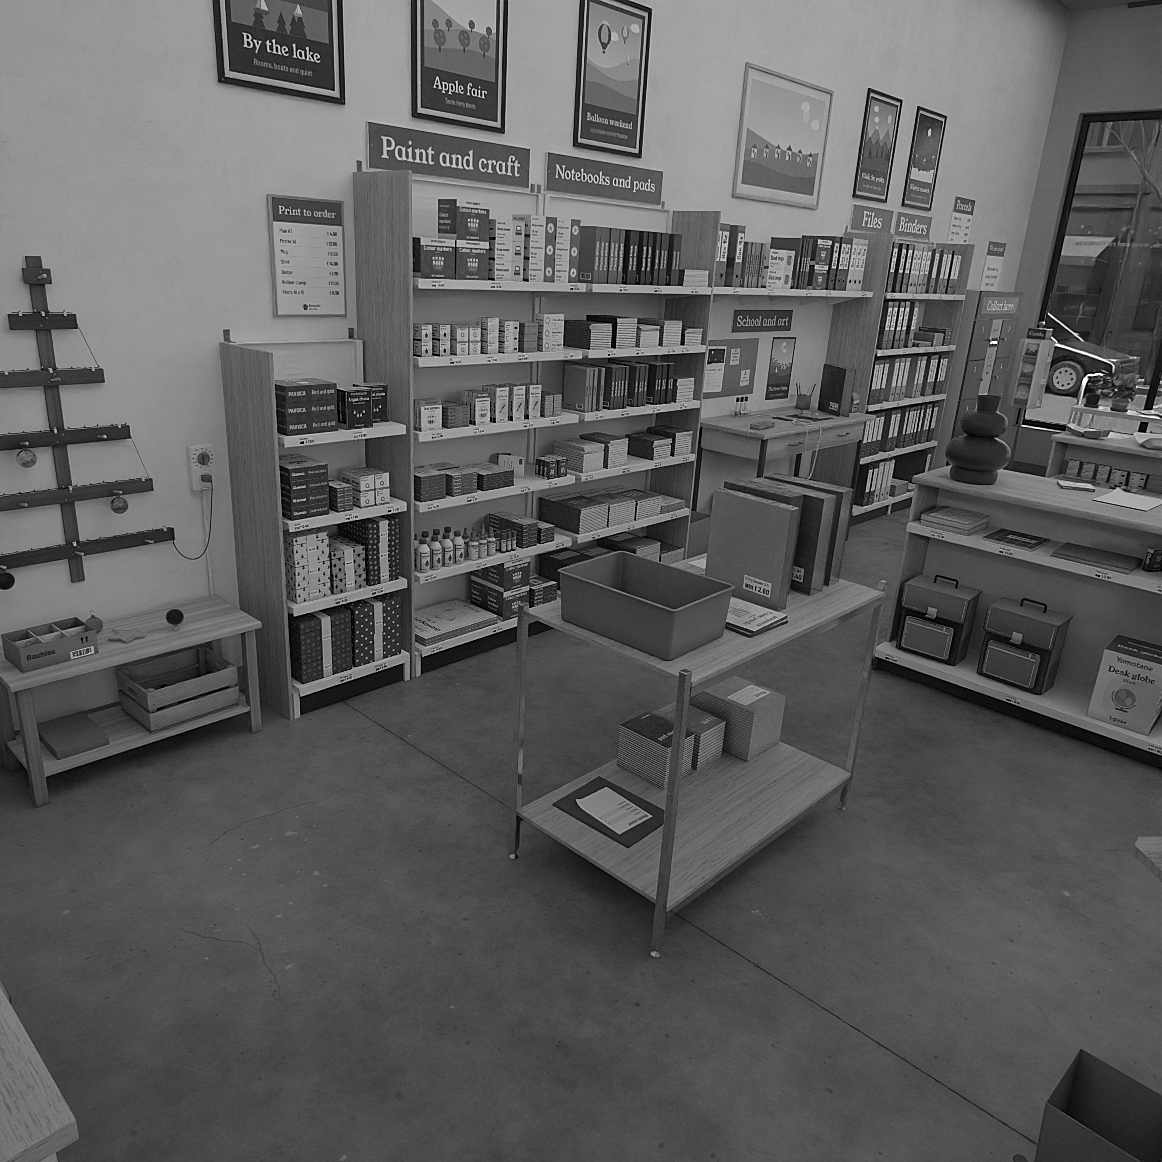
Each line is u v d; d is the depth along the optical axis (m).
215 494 3.542
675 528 5.368
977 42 7.009
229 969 2.383
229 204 3.281
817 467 6.871
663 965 2.483
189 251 3.226
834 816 3.209
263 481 3.375
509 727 3.683
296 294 3.543
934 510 4.237
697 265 4.885
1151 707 3.624
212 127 3.169
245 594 3.682
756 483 2.866
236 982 2.343
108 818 2.966
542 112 4.183
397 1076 2.104
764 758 3.247
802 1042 2.261
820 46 5.576
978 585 4.343
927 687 4.263
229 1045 2.159
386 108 3.620
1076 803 3.378
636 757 3.070
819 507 2.787
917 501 4.225
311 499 3.443
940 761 3.616
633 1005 2.343
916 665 4.227
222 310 3.367
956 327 7.322
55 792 3.086
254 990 2.321
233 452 3.494
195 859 2.795
